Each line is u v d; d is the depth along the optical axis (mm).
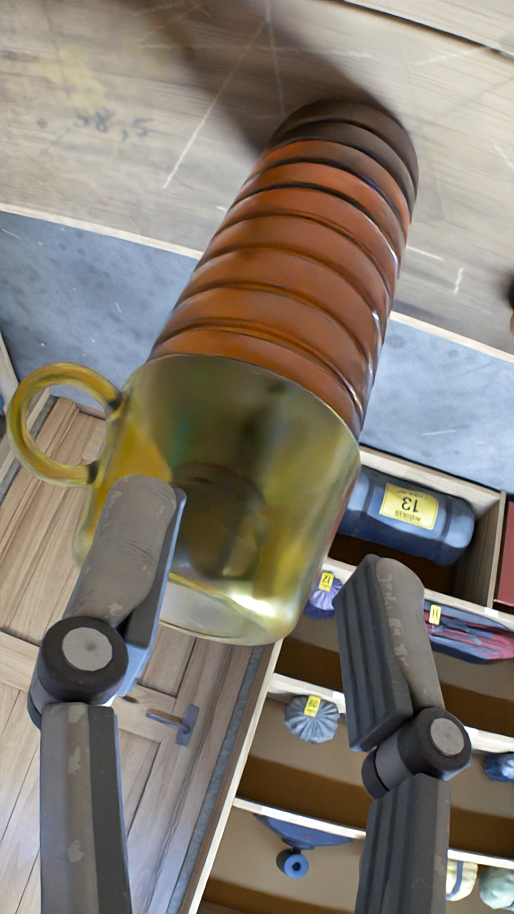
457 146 218
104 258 1604
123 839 61
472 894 1674
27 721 1861
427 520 1962
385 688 95
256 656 1991
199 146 255
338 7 184
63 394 2324
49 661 72
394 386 1719
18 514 2136
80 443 2335
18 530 2140
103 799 62
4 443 2141
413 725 88
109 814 61
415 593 112
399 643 101
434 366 1597
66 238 1571
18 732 1839
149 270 1600
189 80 226
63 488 2239
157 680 1987
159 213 297
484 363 1525
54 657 72
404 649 100
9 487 2153
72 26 213
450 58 188
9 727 1842
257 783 1791
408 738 88
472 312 292
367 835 84
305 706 1650
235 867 1659
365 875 77
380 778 92
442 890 68
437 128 214
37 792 1758
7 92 249
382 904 70
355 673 106
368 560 116
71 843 57
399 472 2029
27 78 240
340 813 1772
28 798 1744
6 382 2027
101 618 81
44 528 2158
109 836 59
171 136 253
